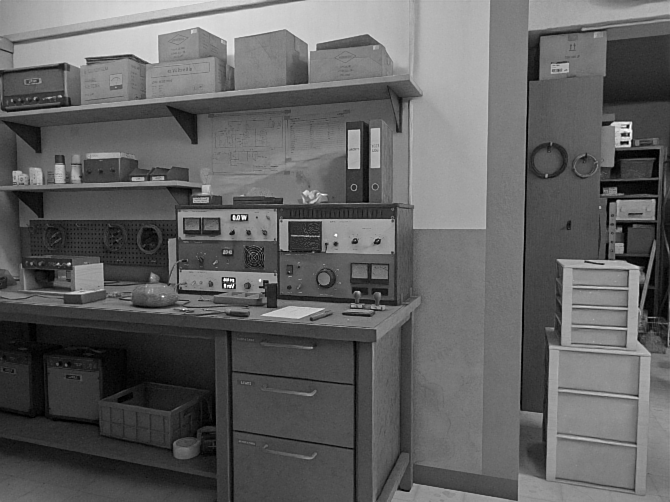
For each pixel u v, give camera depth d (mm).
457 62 2148
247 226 2150
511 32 2072
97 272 2300
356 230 1992
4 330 2949
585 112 2984
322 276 2018
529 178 3106
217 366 1792
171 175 2444
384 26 2241
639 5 2822
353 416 1642
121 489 2265
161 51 2361
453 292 2209
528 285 3143
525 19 2051
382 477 1959
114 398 2400
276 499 1751
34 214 2984
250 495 1785
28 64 2933
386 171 2075
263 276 2139
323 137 2362
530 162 3076
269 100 2274
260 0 2402
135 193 2736
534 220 3110
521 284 2115
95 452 2198
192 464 2076
